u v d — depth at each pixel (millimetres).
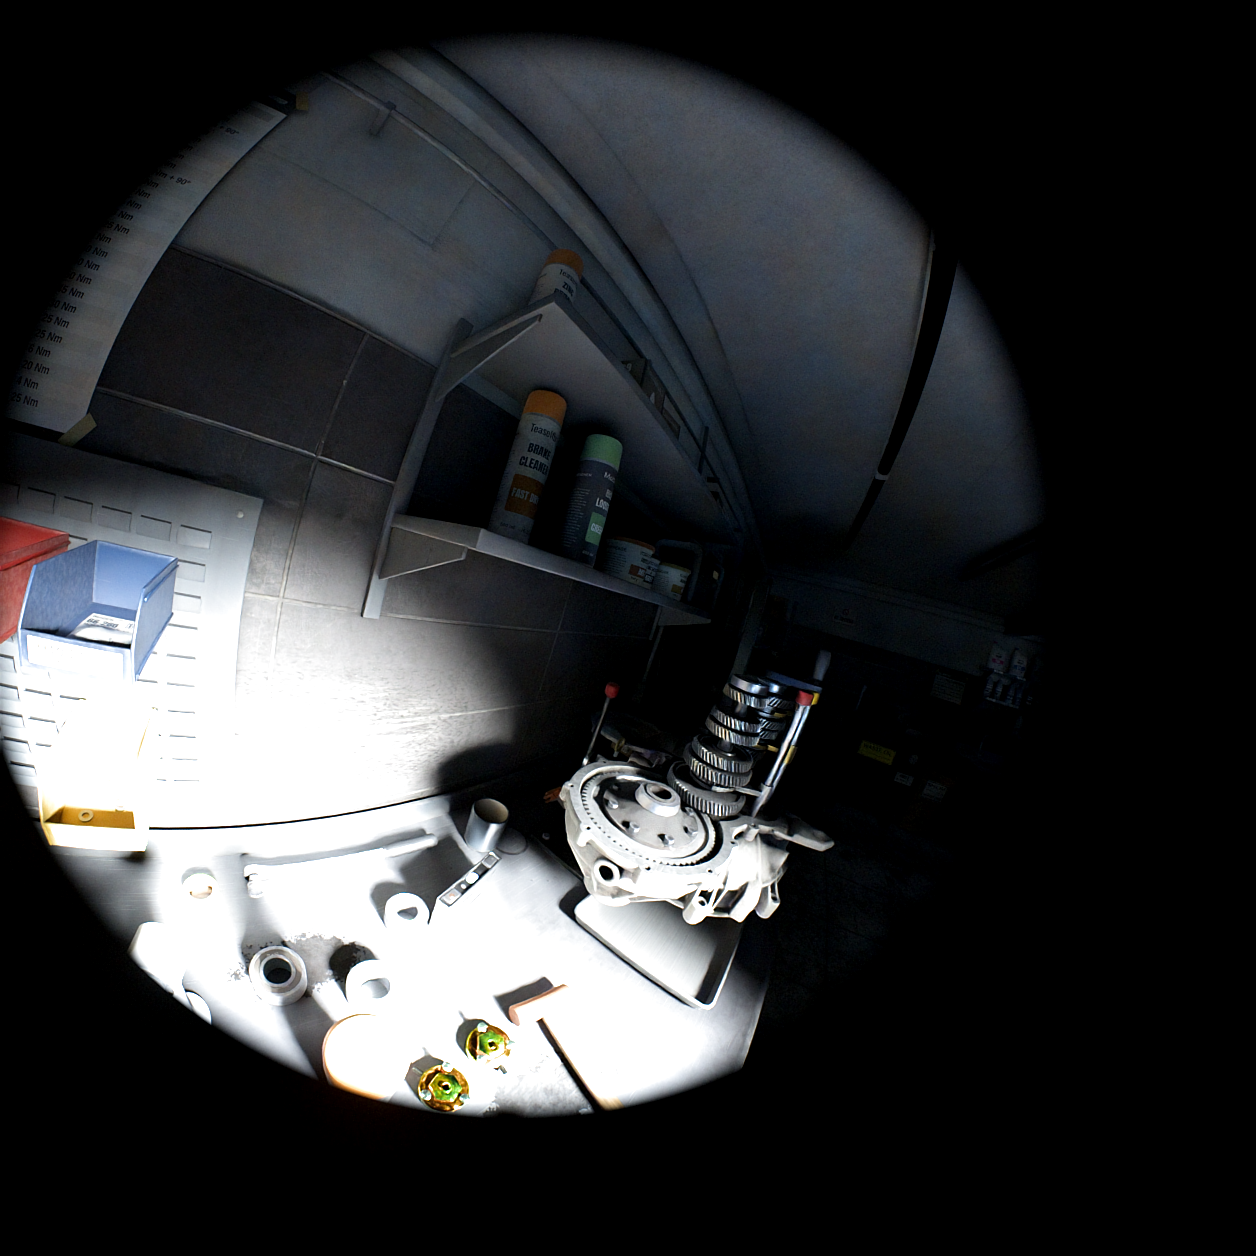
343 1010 177
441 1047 164
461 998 241
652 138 345
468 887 387
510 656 702
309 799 440
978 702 1458
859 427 937
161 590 221
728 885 302
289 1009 149
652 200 510
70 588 154
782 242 464
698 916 286
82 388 156
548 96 296
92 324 139
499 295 495
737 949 327
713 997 227
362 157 259
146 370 205
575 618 836
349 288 339
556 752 937
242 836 339
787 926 893
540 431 452
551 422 456
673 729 1933
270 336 292
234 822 349
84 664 126
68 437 158
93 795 149
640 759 548
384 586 467
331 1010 171
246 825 363
